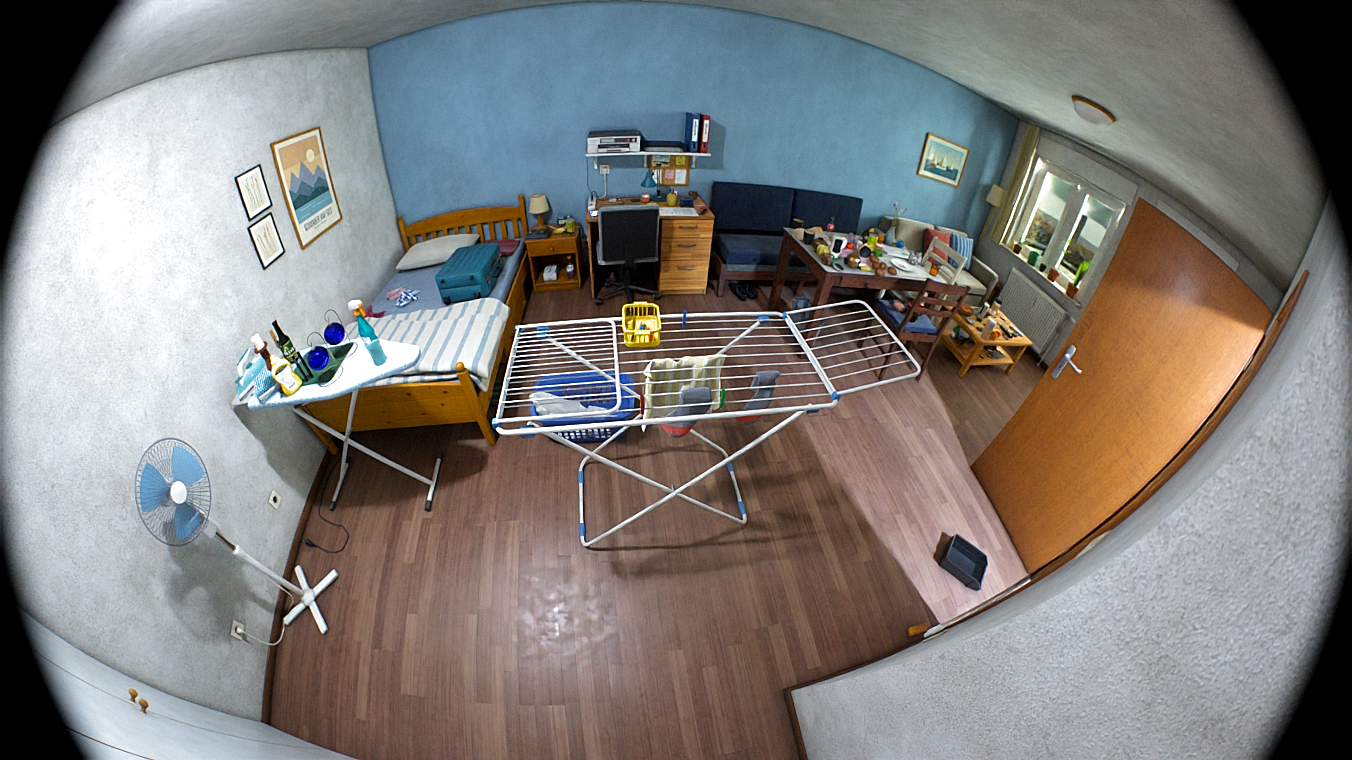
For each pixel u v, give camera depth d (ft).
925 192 10.884
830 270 7.425
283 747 1.679
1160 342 2.547
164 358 2.003
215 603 2.360
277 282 4.452
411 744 3.106
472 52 6.198
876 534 5.951
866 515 6.217
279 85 2.883
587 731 3.745
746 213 10.681
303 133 4.088
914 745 1.766
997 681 1.269
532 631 4.626
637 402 7.824
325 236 5.743
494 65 6.641
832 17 5.542
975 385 9.062
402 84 6.173
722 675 4.397
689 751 3.646
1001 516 6.030
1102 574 0.834
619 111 8.319
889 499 6.454
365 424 5.864
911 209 11.391
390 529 5.361
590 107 8.098
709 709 4.061
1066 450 4.524
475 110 7.402
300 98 3.609
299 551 4.642
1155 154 2.553
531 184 9.350
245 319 3.716
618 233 8.367
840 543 5.843
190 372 2.541
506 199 9.492
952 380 9.109
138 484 1.426
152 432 1.775
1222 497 0.338
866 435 7.537
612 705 4.030
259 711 2.295
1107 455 3.652
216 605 2.367
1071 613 0.947
